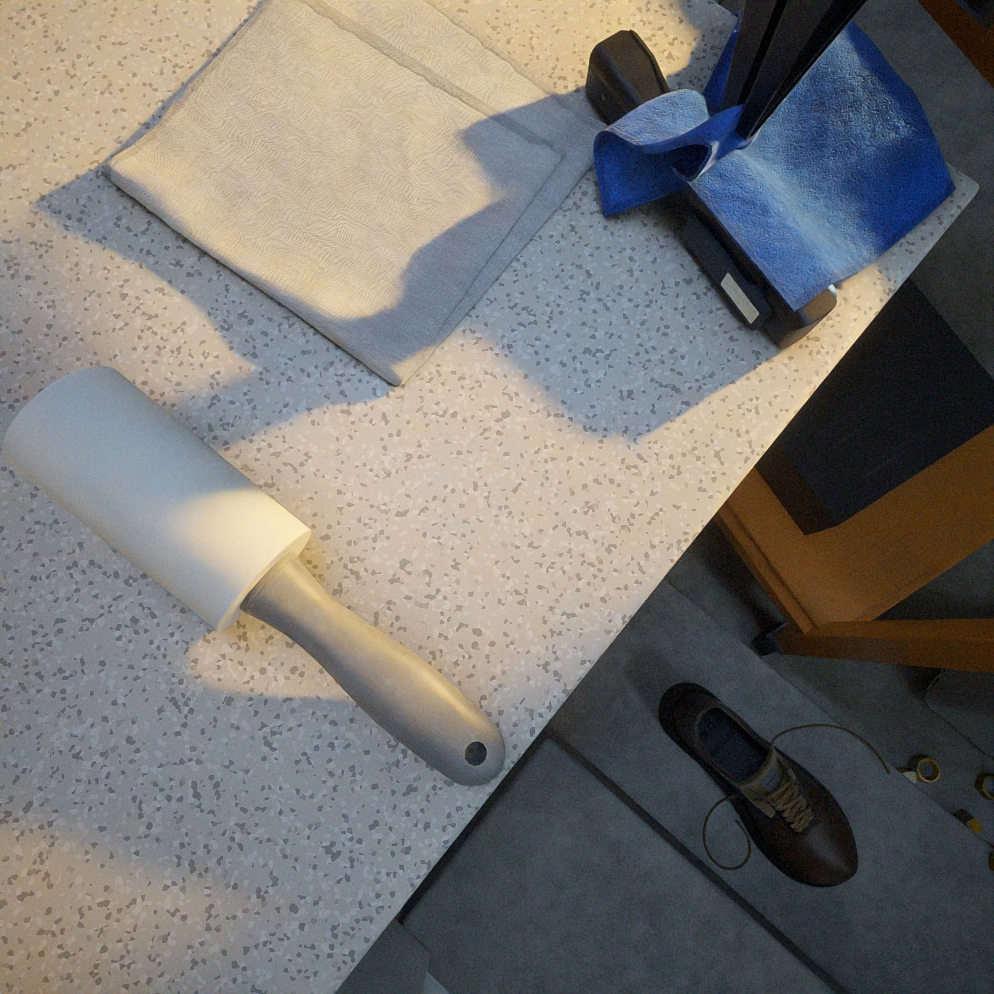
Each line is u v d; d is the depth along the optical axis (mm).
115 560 306
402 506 311
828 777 974
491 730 278
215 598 254
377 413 320
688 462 316
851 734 986
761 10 256
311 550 307
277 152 339
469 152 340
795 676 1174
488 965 769
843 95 335
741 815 949
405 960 716
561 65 355
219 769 290
